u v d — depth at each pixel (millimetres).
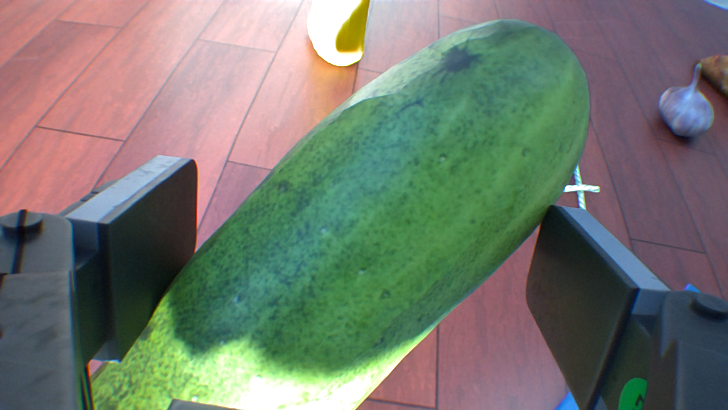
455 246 86
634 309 67
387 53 456
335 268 79
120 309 69
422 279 84
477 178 86
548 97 93
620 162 408
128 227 69
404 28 496
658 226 362
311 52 435
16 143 305
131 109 346
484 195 87
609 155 412
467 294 96
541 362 267
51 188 286
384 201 81
